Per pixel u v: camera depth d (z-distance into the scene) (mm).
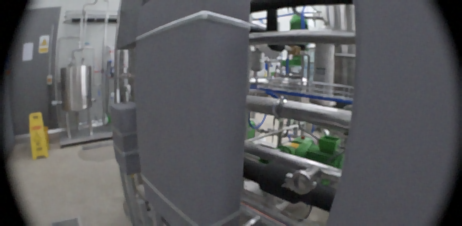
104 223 1214
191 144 460
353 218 223
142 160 712
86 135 2840
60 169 1819
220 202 511
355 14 200
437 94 139
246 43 484
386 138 191
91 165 2093
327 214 1499
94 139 2824
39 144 1938
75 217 1165
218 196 501
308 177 490
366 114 208
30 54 2162
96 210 1336
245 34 476
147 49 583
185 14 428
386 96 187
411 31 151
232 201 545
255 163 922
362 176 215
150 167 663
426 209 146
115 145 1017
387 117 189
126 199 1101
